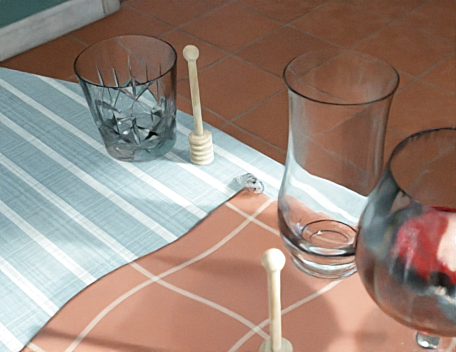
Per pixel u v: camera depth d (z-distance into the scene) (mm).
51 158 606
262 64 2449
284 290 488
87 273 503
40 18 2529
